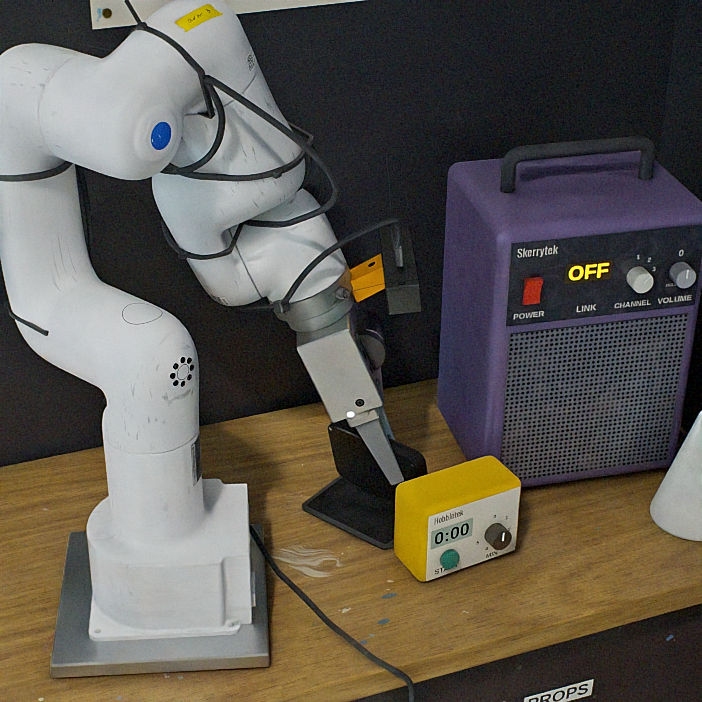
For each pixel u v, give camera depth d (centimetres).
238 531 120.4
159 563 116.6
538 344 130.9
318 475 143.4
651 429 139.3
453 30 141.0
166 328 109.9
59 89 100.7
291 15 133.8
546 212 127.5
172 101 100.8
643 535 135.1
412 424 151.7
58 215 112.9
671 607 129.2
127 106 98.1
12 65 104.0
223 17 103.2
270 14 132.9
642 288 128.6
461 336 139.7
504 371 131.7
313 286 121.1
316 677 118.0
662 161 157.6
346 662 119.6
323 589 127.9
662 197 130.6
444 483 127.7
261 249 119.0
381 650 120.9
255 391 153.1
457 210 136.2
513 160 129.7
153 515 116.2
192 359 111.5
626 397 136.5
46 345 114.4
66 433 146.8
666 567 130.9
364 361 123.7
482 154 149.3
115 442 113.5
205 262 116.7
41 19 125.1
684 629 134.8
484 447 136.7
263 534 132.5
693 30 147.6
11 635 122.3
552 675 130.8
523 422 135.0
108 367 110.2
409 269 121.3
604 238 126.8
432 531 125.3
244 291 120.5
